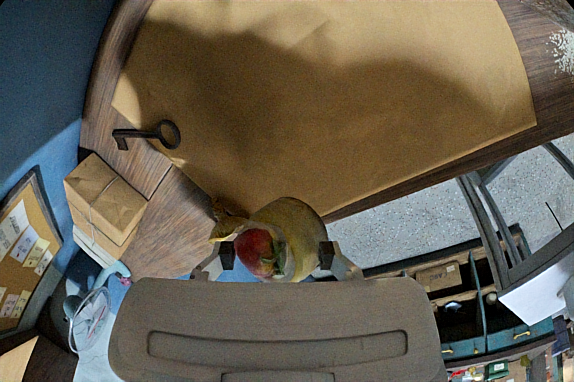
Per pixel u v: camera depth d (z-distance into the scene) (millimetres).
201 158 238
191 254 432
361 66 128
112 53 138
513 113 97
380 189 209
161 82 169
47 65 80
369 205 229
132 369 74
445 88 116
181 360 92
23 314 284
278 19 113
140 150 248
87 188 249
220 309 114
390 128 160
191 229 359
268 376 77
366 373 88
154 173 277
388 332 106
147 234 429
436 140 151
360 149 184
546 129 84
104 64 149
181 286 124
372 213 1312
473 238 1178
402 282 130
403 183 196
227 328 106
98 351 663
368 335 106
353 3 91
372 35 107
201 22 119
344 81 142
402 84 128
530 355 554
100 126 225
